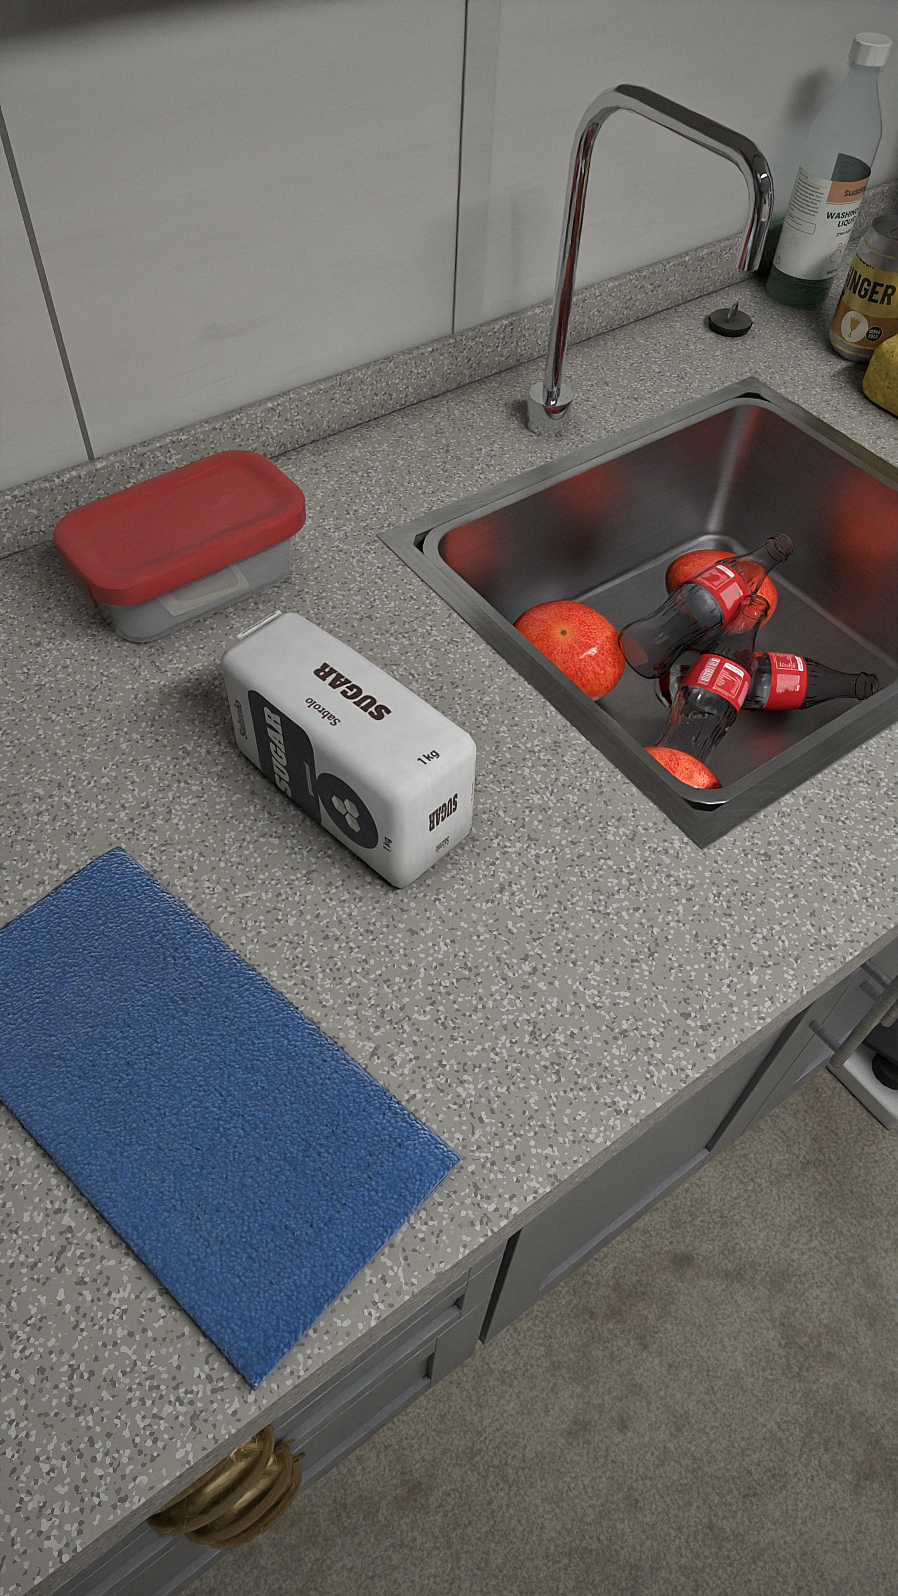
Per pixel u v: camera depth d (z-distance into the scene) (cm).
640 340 102.9
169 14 63.5
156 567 70.2
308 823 66.1
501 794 68.0
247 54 67.7
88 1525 43.8
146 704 71.7
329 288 82.8
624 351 101.6
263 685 60.7
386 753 57.4
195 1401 46.6
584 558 97.6
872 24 98.9
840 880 64.8
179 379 80.3
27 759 68.5
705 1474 121.6
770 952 61.5
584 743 70.9
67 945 59.6
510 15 76.7
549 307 96.7
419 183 81.4
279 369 85.1
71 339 73.2
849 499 93.4
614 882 64.2
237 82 68.5
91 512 73.5
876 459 91.9
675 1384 127.1
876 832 67.2
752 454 99.9
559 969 60.4
